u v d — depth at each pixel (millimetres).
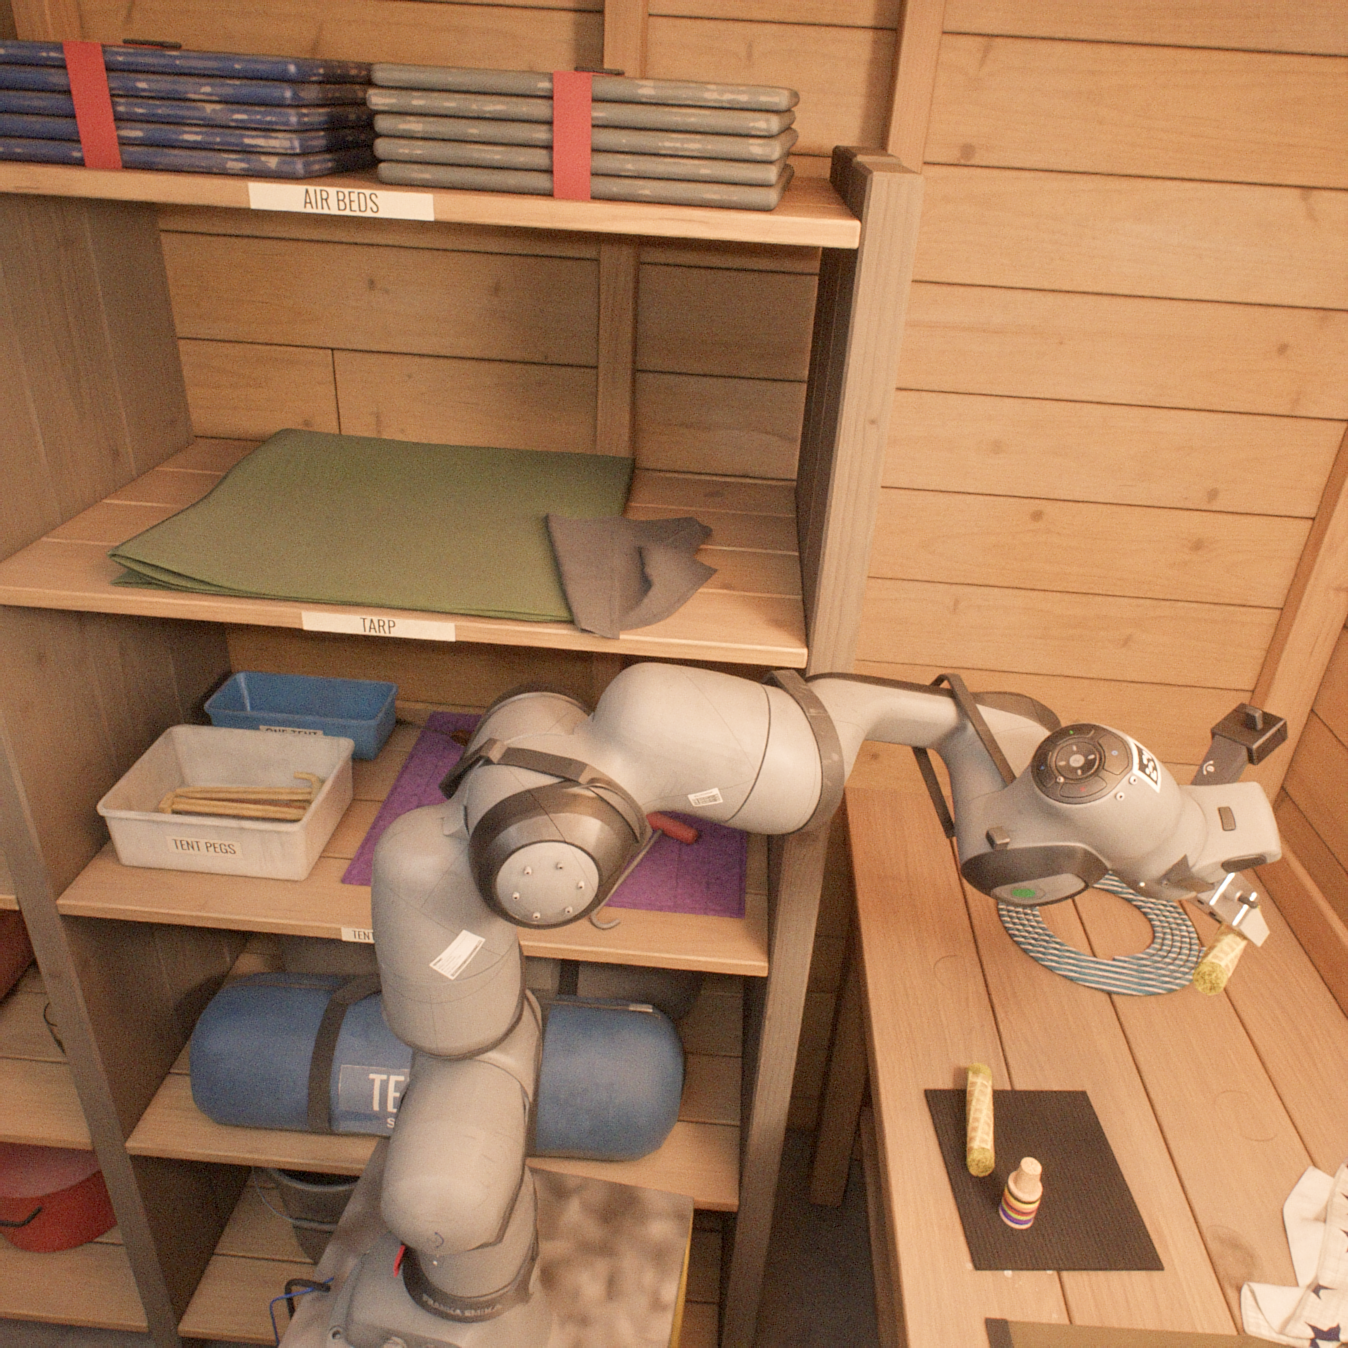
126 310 1305
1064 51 1281
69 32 1312
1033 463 1517
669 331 1465
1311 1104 1194
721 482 1464
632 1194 1252
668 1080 1433
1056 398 1474
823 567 993
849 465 945
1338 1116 1181
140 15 1328
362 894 1293
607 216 863
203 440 1582
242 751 1440
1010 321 1430
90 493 1261
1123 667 1657
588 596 1086
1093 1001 1314
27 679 1173
